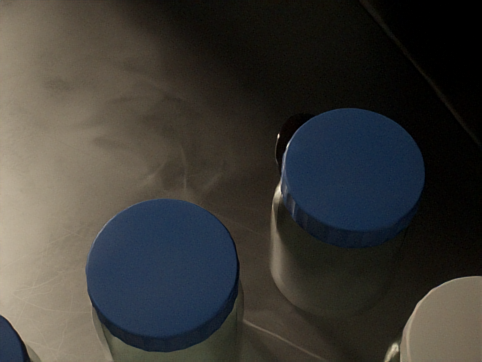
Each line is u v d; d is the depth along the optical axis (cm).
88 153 45.3
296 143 35.6
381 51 48.7
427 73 48.1
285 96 47.2
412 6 50.3
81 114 46.5
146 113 46.6
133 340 32.5
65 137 45.8
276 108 46.8
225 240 33.5
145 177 44.7
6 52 48.3
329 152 35.5
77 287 41.8
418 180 34.9
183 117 46.5
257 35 49.2
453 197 44.4
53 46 48.6
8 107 46.6
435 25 49.7
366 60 48.4
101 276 32.7
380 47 48.9
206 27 49.4
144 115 46.5
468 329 31.9
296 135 35.8
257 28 49.4
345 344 40.6
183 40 48.9
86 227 43.3
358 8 50.2
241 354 40.3
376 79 47.8
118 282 32.6
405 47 48.9
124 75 47.7
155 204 34.2
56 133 45.9
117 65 48.0
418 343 31.7
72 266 42.3
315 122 36.1
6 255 42.5
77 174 44.7
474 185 44.7
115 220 33.8
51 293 41.6
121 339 33.0
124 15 49.7
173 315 32.0
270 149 45.6
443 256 42.8
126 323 31.9
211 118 46.5
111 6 50.0
